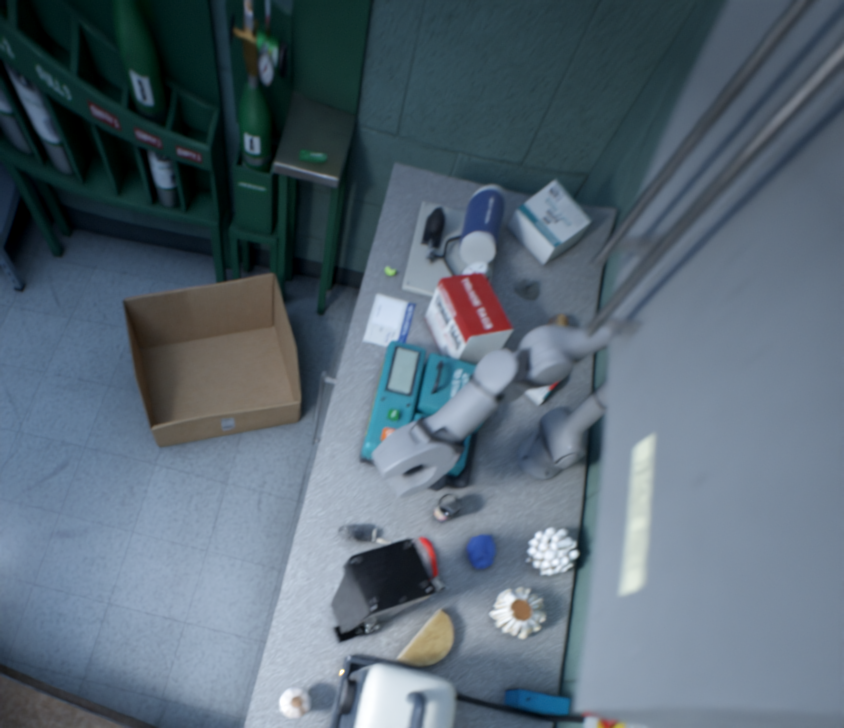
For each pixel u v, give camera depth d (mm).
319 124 1577
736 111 471
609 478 465
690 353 383
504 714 1024
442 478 1061
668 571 353
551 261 1266
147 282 2227
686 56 1365
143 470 2045
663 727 399
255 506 2043
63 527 1980
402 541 842
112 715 1695
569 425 982
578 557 1126
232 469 2069
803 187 367
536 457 1100
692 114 531
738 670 274
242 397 2129
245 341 2183
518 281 1237
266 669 1013
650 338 440
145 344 2122
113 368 2129
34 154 1863
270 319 2157
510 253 1263
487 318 1057
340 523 1084
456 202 1287
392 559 831
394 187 1284
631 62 1487
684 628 324
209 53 1589
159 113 1633
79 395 2095
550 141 1580
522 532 1104
